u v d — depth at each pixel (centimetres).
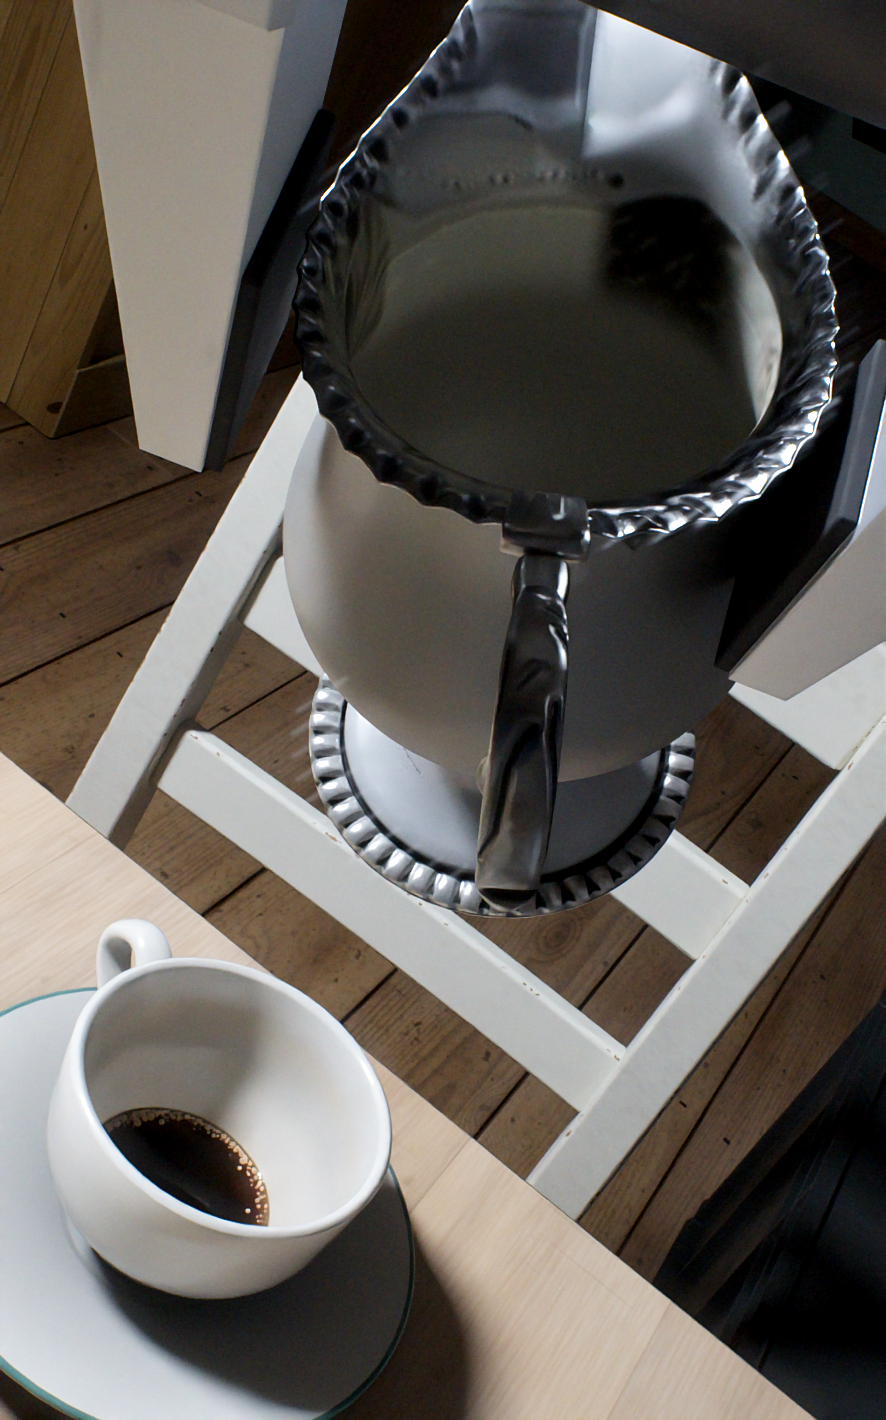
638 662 19.3
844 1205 120.8
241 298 15.9
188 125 13.9
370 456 16.0
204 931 63.0
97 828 100.0
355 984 180.1
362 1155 50.2
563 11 19.2
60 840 63.1
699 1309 129.4
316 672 94.0
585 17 19.3
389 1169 55.6
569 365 23.3
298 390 89.4
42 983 57.6
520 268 21.0
